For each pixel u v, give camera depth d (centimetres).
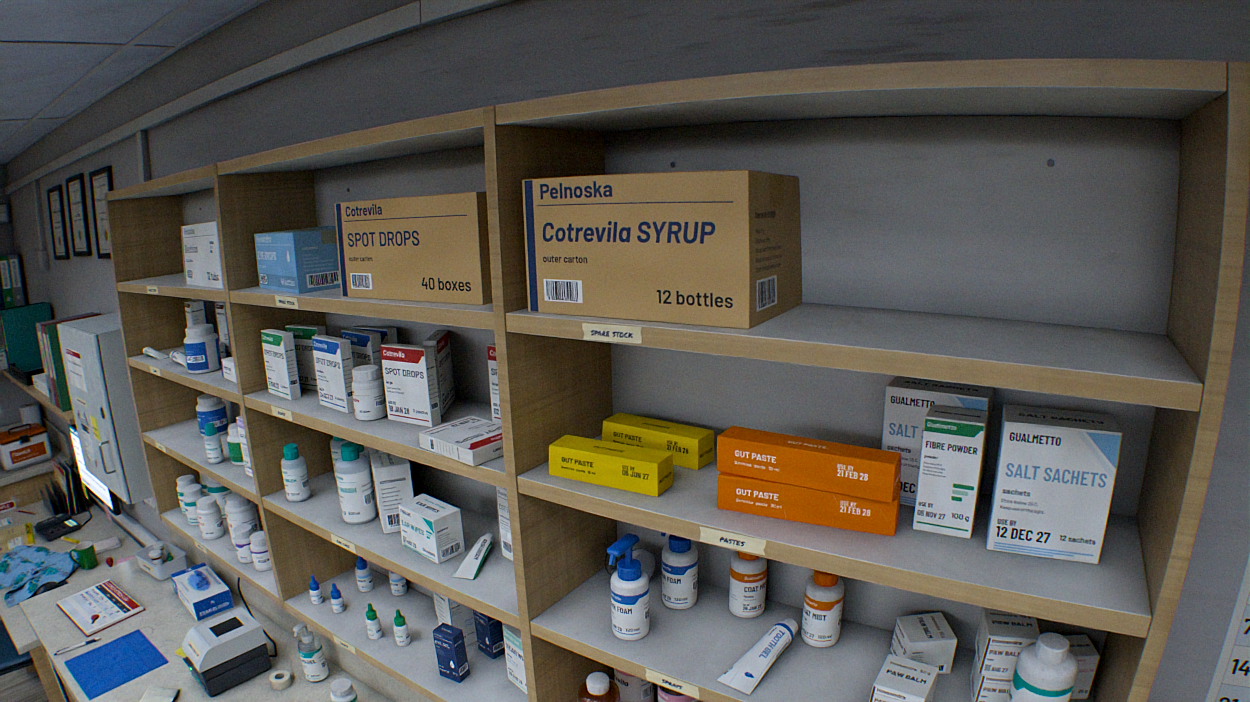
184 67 161.3
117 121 196.2
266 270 118.1
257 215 123.8
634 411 99.9
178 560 212.2
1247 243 54.2
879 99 58.6
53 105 199.1
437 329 120.0
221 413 167.0
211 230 124.3
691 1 82.5
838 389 82.2
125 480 175.4
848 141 75.2
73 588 197.7
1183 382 44.1
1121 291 61.9
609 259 73.7
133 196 151.3
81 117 219.4
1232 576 59.6
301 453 137.6
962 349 56.5
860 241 77.0
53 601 188.7
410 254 92.5
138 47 151.8
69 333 181.1
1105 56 58.4
